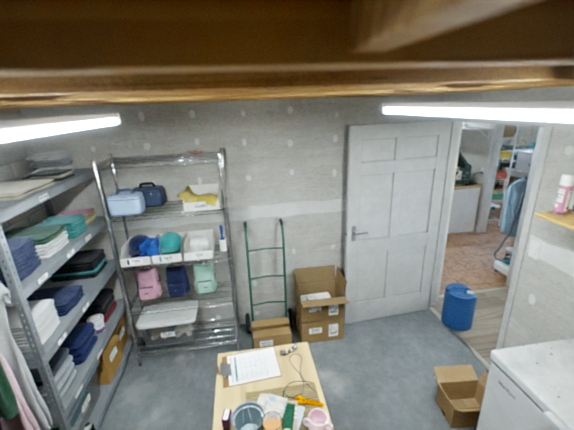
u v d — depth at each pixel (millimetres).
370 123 2876
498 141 4906
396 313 3388
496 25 312
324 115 2793
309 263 3236
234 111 2671
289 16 282
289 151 2846
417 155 2877
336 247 3224
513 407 1625
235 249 3066
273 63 293
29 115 2458
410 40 246
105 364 2507
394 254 3144
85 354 2253
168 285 2801
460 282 3960
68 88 624
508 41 318
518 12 311
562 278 1941
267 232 3060
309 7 283
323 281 3210
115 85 634
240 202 2927
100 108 2516
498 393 1720
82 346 2241
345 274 3111
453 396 2410
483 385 2311
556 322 2002
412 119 2923
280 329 2984
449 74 727
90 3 258
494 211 6354
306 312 2934
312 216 3078
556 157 1917
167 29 272
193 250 2729
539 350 1728
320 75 686
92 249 2859
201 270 2848
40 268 1835
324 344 3026
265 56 290
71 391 2012
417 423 2259
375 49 283
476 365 2729
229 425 1448
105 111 2527
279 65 295
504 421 1693
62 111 2483
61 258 1975
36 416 1666
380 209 2967
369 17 246
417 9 183
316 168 2933
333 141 2877
